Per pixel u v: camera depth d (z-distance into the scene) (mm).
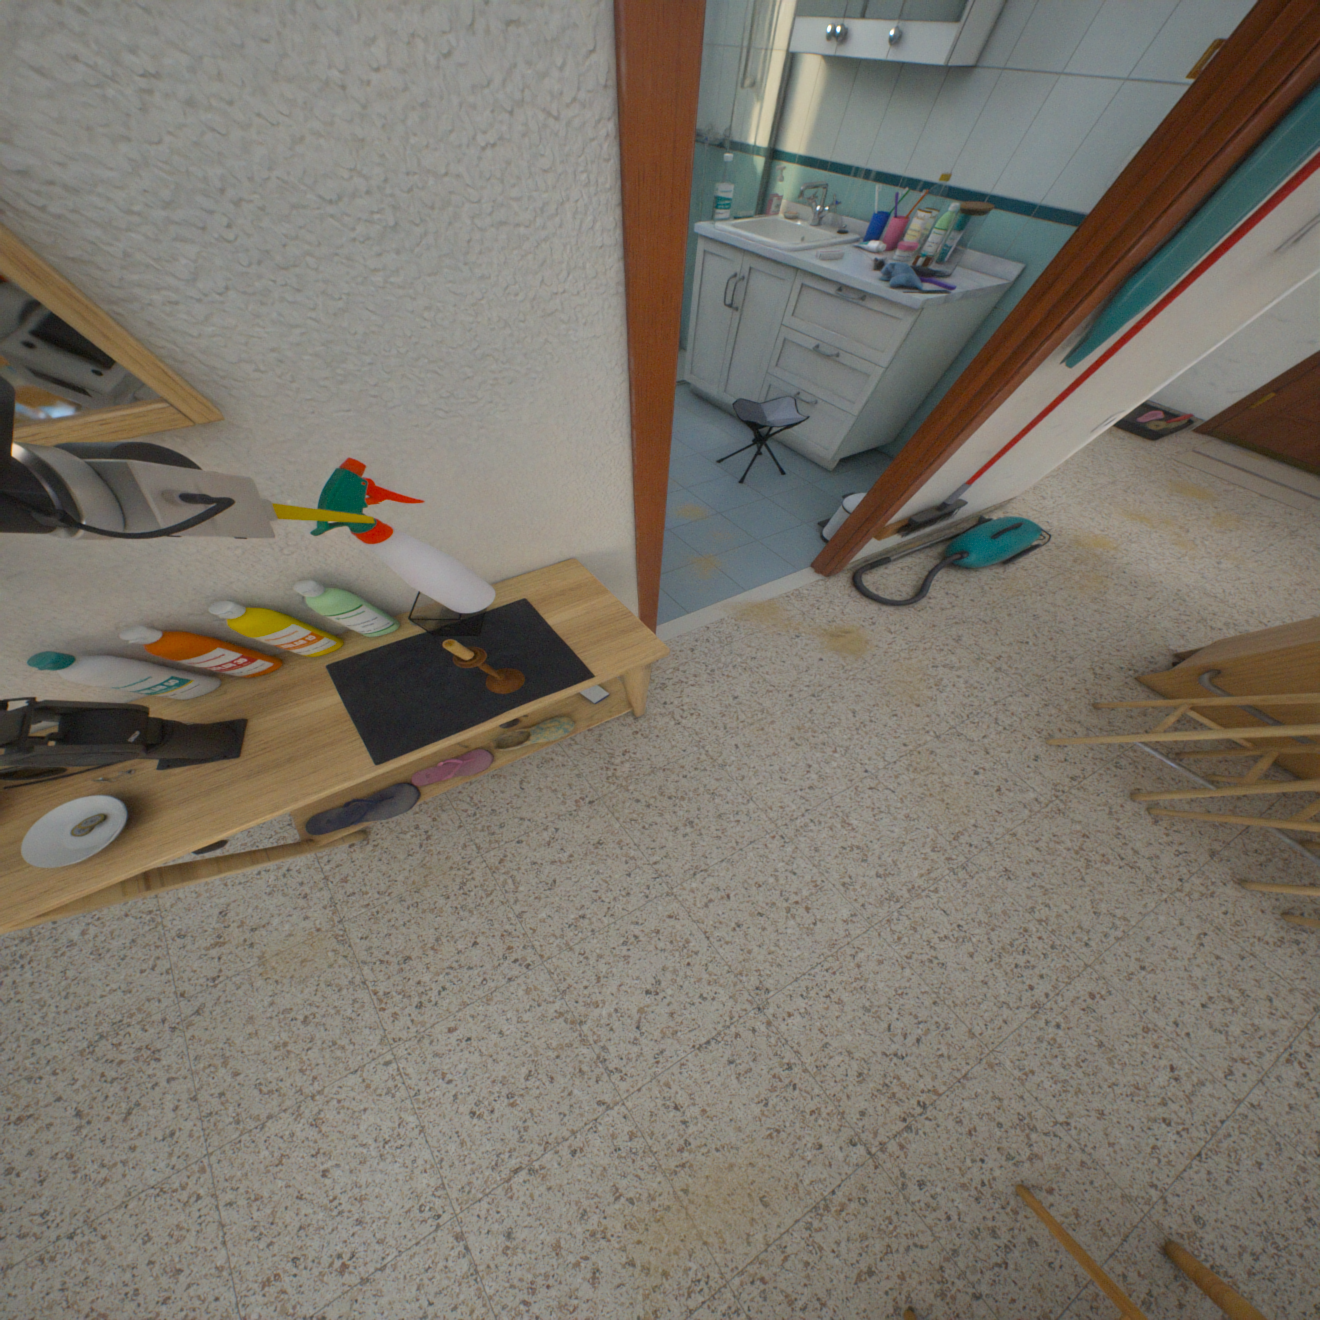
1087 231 667
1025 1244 802
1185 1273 770
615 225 336
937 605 1664
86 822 484
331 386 351
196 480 227
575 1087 907
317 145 240
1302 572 1801
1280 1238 811
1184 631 1615
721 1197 826
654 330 423
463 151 266
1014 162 1282
